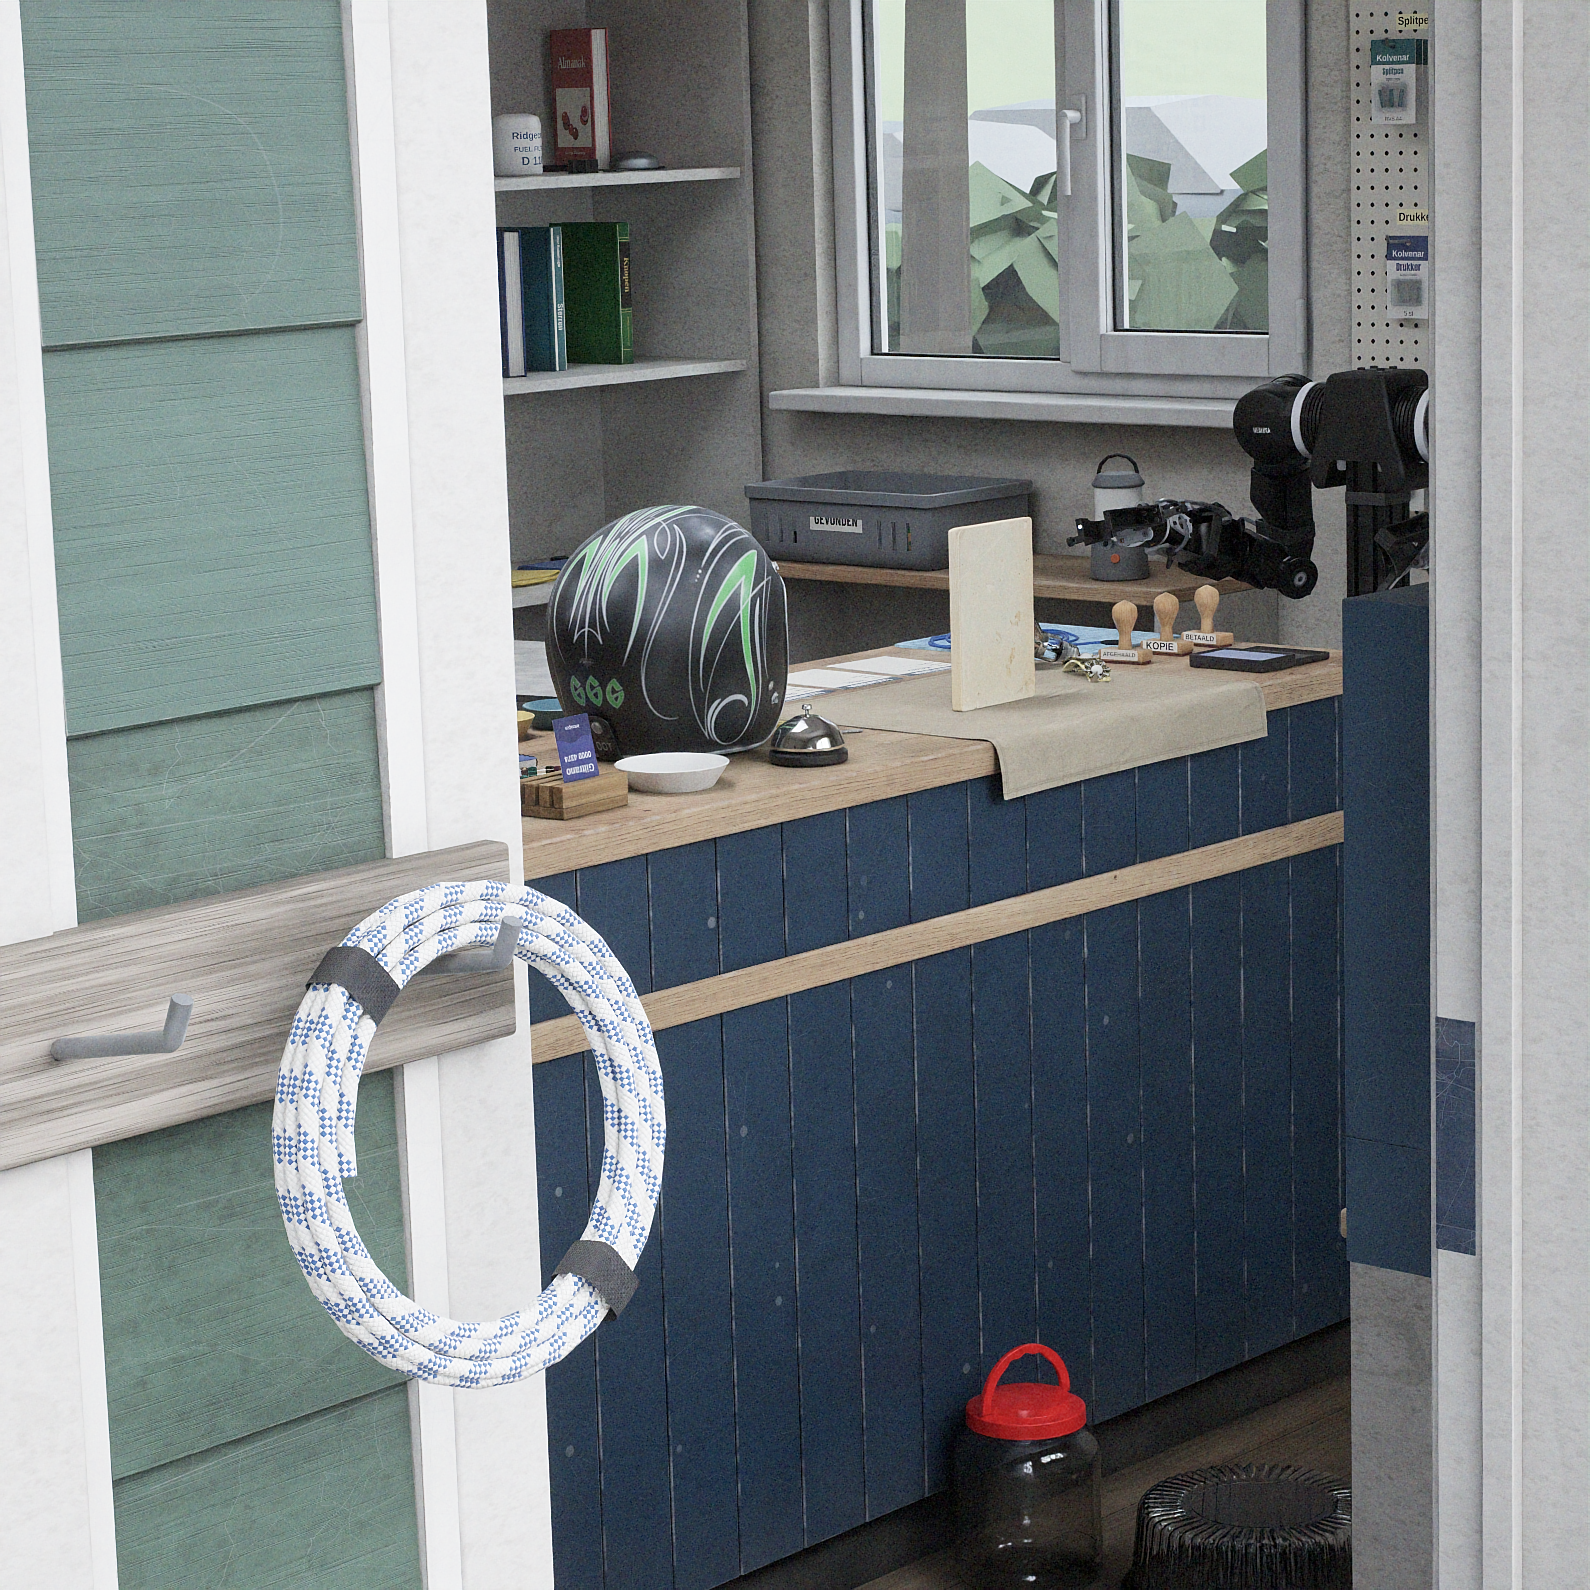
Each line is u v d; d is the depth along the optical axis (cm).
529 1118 166.9
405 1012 159.5
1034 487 651.5
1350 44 596.2
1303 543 551.5
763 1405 427.3
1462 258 235.8
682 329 693.0
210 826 153.5
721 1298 420.8
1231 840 479.5
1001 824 447.9
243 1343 156.9
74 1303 149.7
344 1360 160.8
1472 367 236.4
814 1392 433.3
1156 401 629.8
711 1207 418.3
